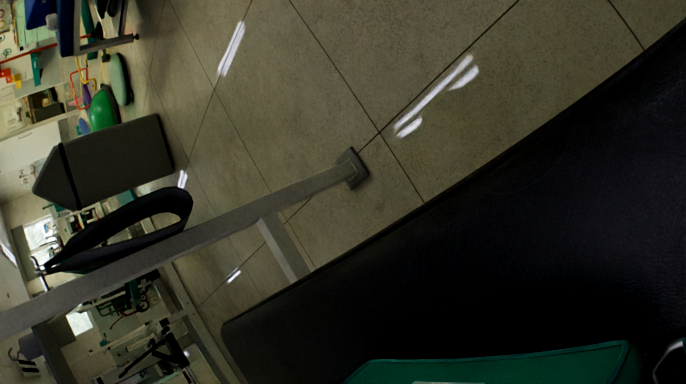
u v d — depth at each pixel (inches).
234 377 113.50
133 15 80.28
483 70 28.14
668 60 3.83
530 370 5.85
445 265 7.85
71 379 25.15
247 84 52.32
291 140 49.03
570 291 5.85
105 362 300.36
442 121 32.47
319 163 46.45
